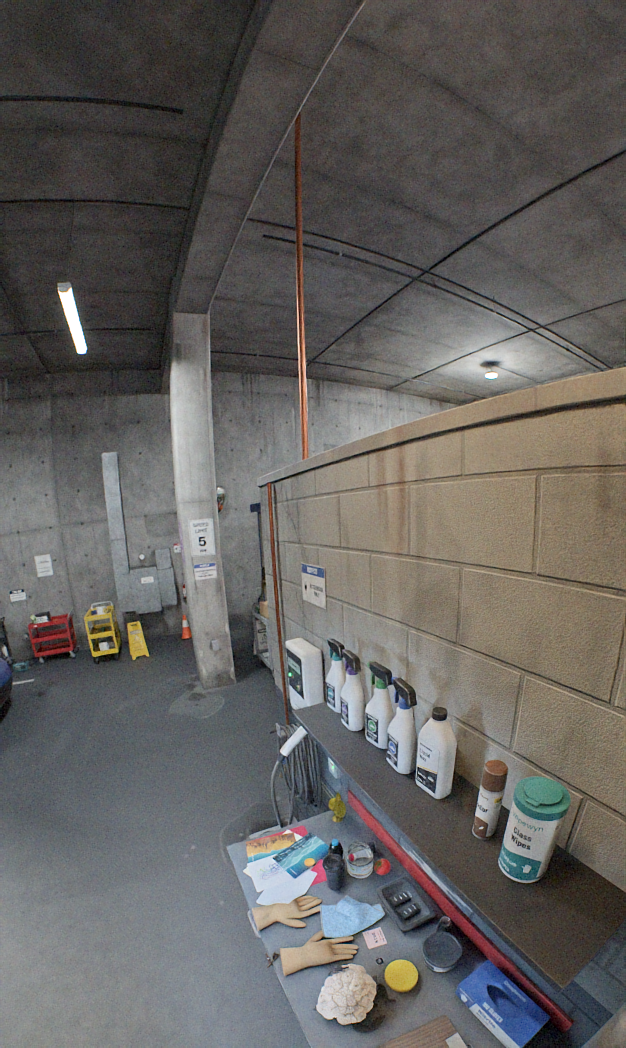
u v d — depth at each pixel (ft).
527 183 6.733
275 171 6.774
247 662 19.494
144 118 4.384
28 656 20.542
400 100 4.584
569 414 1.846
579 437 1.834
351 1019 2.514
